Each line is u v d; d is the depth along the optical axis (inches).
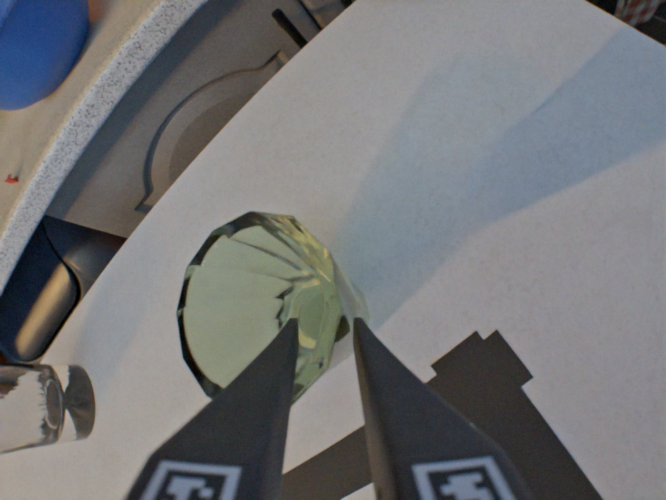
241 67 16.07
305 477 8.16
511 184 7.52
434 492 2.25
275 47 16.19
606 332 6.11
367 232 8.80
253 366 4.32
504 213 7.48
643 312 5.84
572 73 7.28
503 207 7.51
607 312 6.18
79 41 12.36
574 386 6.18
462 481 2.33
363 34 10.15
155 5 10.76
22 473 14.58
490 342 7.08
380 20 10.00
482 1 8.65
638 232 6.15
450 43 8.83
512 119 7.76
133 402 11.31
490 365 6.98
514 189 7.47
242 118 11.57
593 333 6.22
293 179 10.10
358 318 6.26
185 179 12.20
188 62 14.39
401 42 9.51
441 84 8.72
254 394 3.64
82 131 12.54
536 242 7.07
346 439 7.95
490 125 7.97
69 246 20.20
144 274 12.20
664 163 6.07
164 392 10.71
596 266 6.44
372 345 5.02
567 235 6.81
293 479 8.27
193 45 13.91
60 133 12.08
